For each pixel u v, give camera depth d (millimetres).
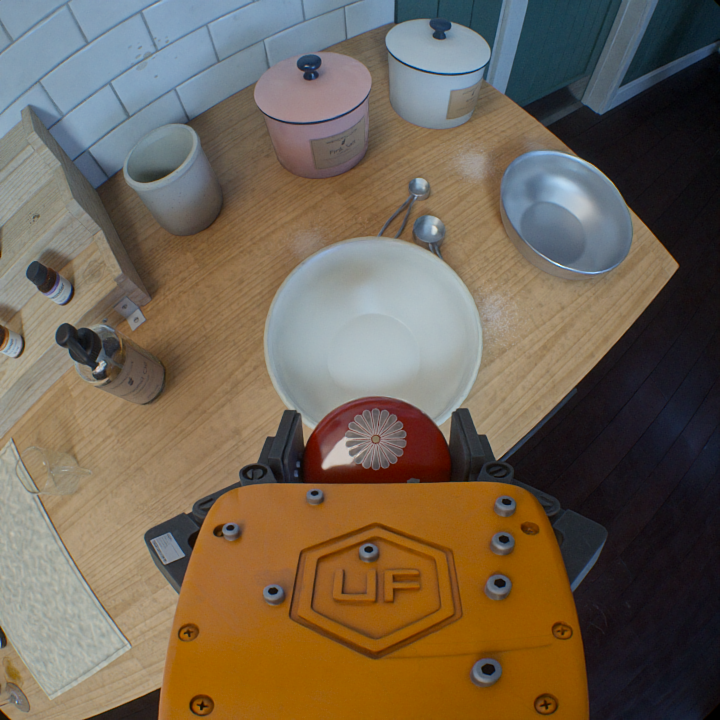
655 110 1736
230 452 462
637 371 1367
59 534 436
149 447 465
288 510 120
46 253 421
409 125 574
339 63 459
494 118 576
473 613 84
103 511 445
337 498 124
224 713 62
